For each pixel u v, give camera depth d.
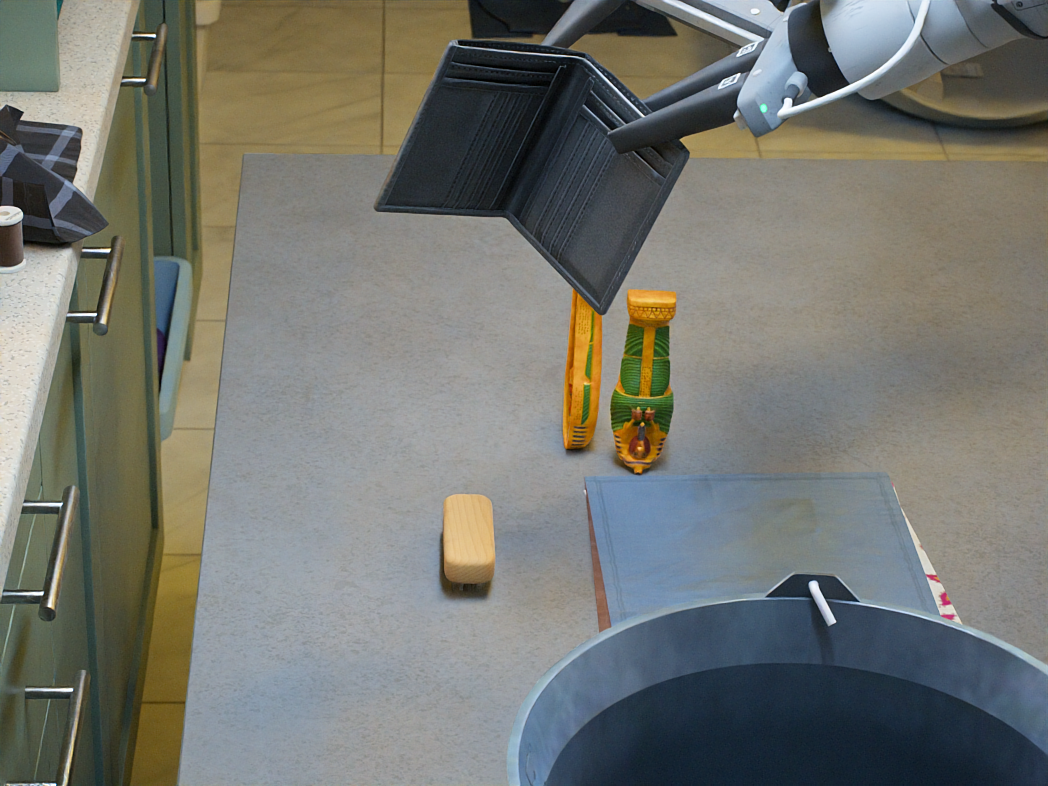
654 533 2.011
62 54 2.270
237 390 2.189
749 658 1.517
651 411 2.065
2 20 2.166
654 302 2.020
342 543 1.993
